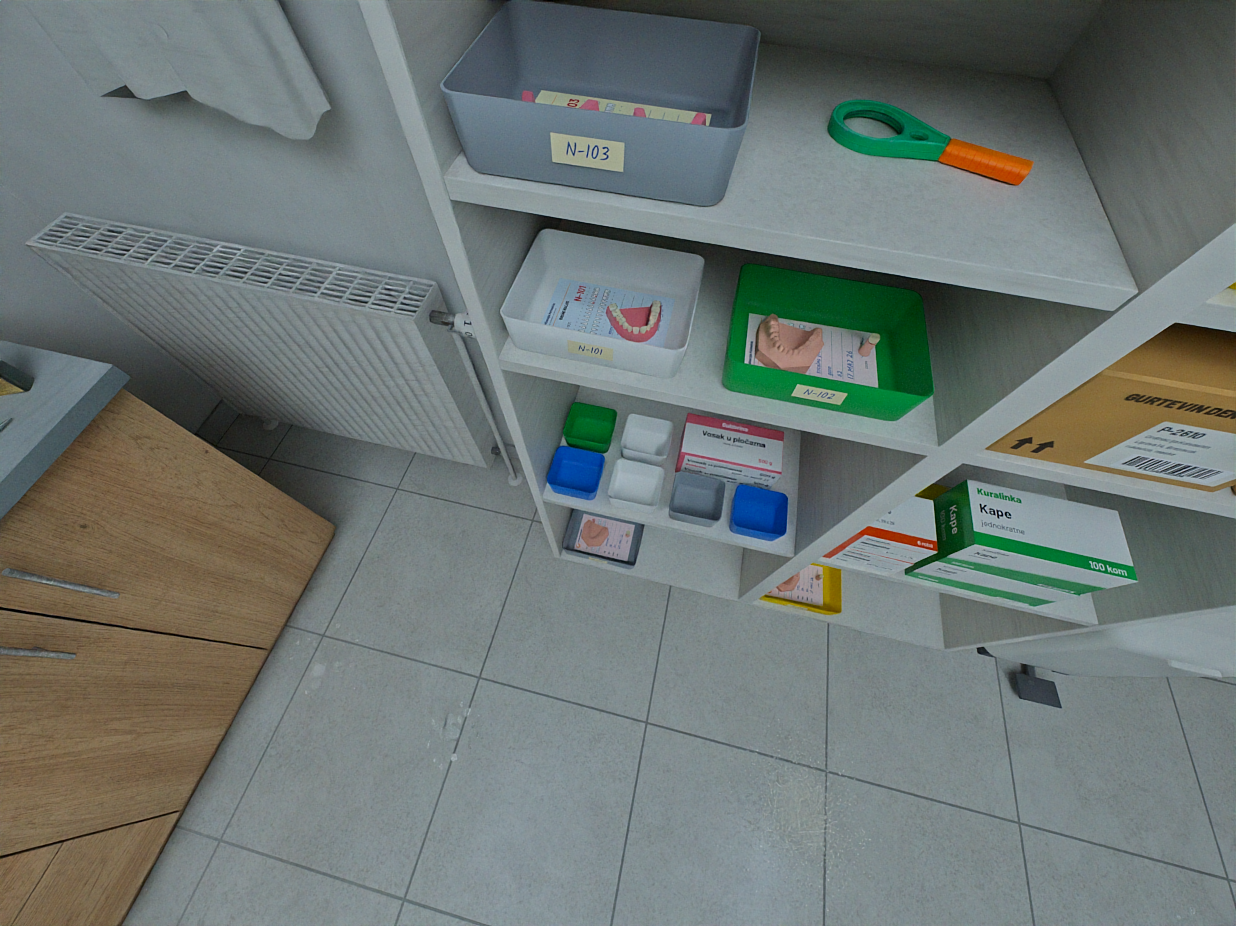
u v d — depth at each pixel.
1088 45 0.389
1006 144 0.376
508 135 0.309
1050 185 0.350
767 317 0.553
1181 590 0.683
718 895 1.012
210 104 0.594
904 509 0.743
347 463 1.493
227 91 0.571
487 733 1.148
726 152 0.290
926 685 1.217
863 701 1.196
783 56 0.441
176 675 0.907
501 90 0.371
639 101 0.393
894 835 1.067
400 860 1.030
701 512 0.871
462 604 1.292
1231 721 1.190
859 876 1.032
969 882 1.030
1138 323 0.314
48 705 0.709
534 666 1.221
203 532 0.899
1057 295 0.312
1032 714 1.189
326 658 1.221
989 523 0.681
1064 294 0.310
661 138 0.290
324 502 1.428
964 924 0.997
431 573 1.331
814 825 1.073
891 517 0.737
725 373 0.483
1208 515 0.670
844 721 1.174
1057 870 1.043
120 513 0.749
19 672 0.665
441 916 0.988
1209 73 0.284
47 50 0.668
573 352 0.499
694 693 1.198
